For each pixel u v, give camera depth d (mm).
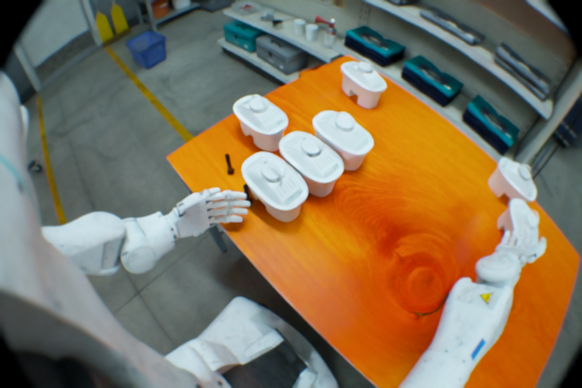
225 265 1366
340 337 554
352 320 572
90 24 2227
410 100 923
